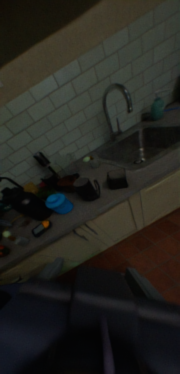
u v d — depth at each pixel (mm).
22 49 498
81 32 526
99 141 902
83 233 683
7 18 440
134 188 500
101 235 804
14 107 601
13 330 54
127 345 51
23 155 769
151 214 914
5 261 537
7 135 668
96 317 54
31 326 56
